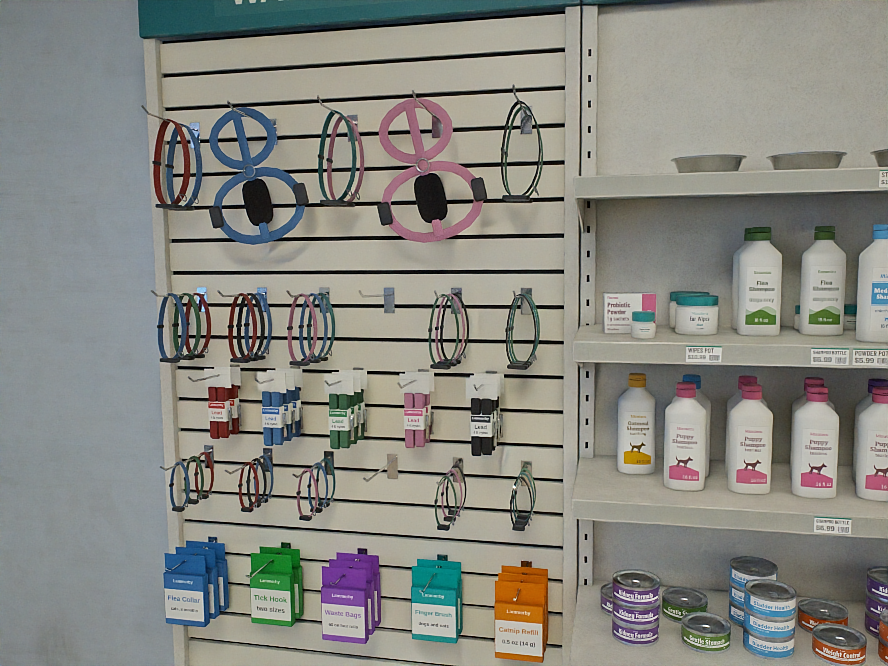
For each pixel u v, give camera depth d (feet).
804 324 4.648
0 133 6.425
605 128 5.273
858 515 4.216
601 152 5.295
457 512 5.479
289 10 5.513
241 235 5.530
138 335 6.342
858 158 4.957
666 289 5.296
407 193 5.578
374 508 5.887
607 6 5.295
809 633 4.817
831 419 4.456
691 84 5.126
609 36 5.206
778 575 5.333
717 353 4.275
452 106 5.443
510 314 5.507
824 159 4.564
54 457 6.641
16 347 6.608
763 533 5.325
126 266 6.300
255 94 5.749
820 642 4.508
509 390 5.566
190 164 5.583
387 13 5.365
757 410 4.554
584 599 5.311
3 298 6.586
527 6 5.160
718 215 5.175
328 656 6.102
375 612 5.803
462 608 5.817
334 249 5.741
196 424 6.142
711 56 5.082
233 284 5.947
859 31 4.881
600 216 5.341
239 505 6.134
